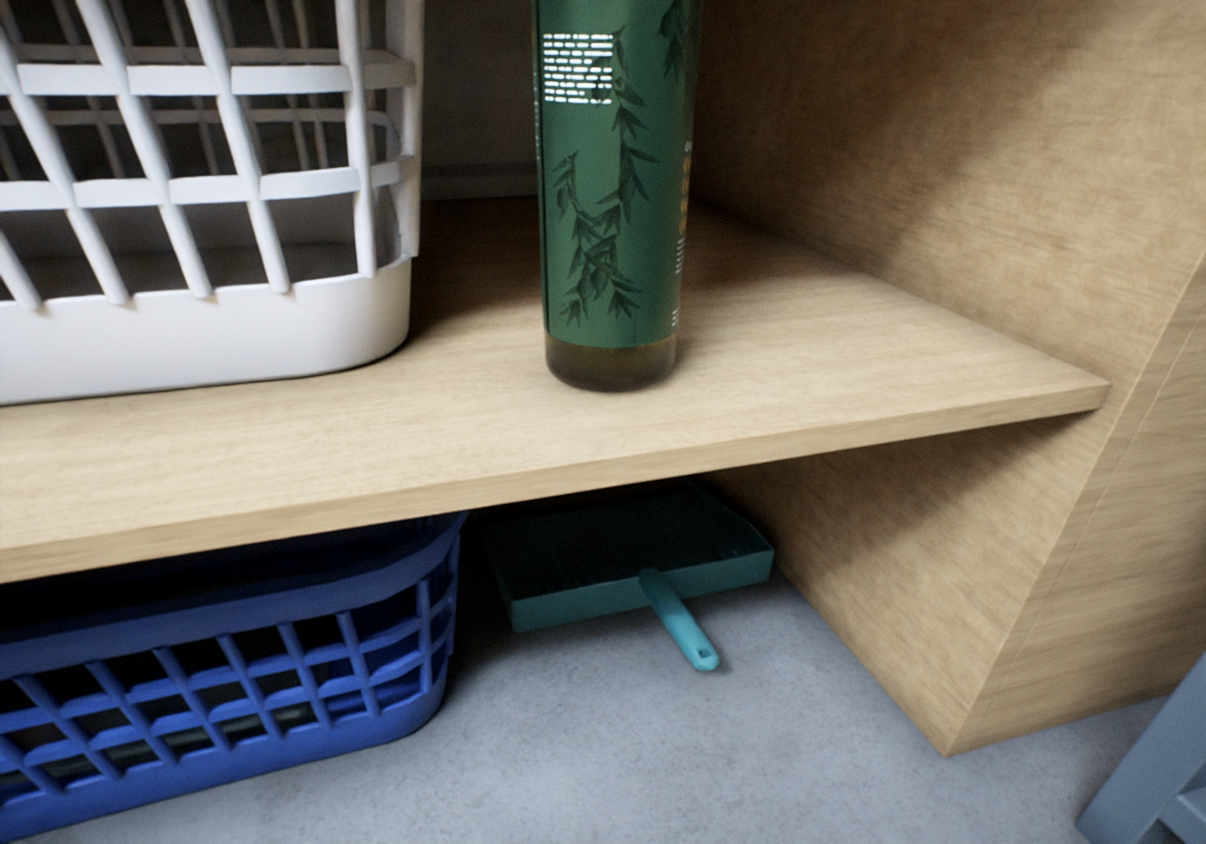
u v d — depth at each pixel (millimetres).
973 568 486
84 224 285
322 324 346
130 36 500
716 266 544
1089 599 474
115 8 491
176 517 261
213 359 342
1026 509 436
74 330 316
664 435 317
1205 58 307
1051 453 412
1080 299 378
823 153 554
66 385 332
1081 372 380
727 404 344
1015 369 383
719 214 699
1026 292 408
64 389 333
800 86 565
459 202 738
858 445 340
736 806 517
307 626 652
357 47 281
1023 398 356
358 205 321
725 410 338
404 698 593
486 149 748
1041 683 526
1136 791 456
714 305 467
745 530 753
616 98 269
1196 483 430
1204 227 318
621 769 542
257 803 516
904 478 536
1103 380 372
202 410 334
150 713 569
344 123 697
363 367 377
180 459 296
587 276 312
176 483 280
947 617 520
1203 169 315
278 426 321
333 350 357
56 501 269
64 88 255
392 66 302
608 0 251
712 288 497
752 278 519
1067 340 389
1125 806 466
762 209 651
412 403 342
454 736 566
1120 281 356
